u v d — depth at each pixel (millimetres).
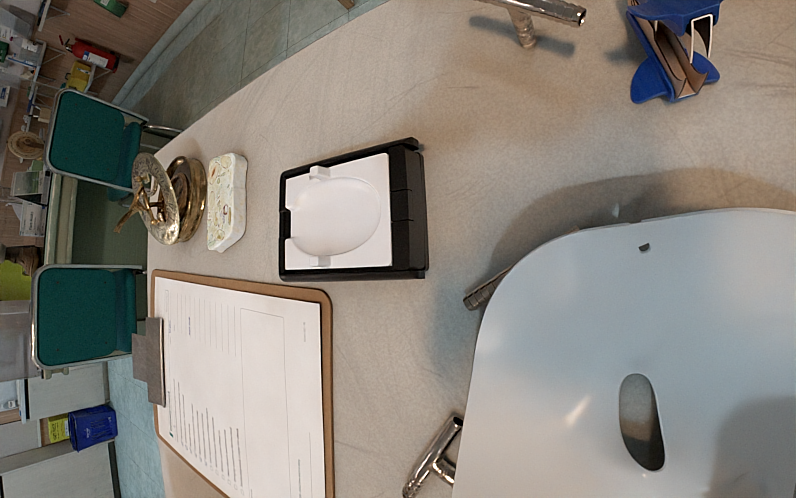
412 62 193
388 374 183
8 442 2145
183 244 330
